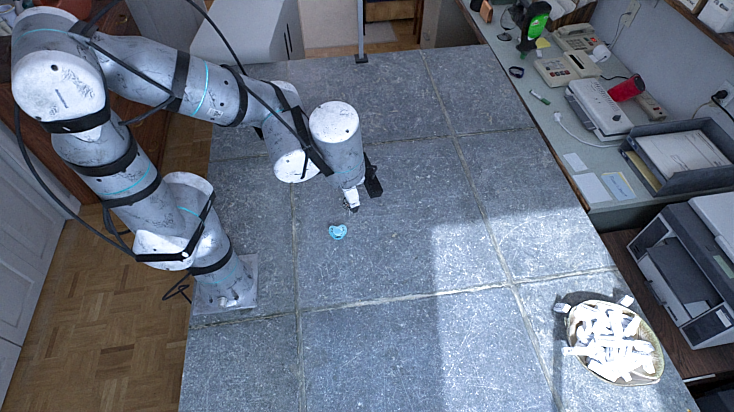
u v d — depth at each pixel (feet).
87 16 6.764
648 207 5.154
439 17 9.409
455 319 3.783
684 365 4.209
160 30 8.715
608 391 3.412
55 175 7.248
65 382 5.998
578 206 4.583
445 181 4.797
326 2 12.770
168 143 9.003
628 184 5.078
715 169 4.672
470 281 4.018
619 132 5.414
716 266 3.899
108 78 2.058
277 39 6.678
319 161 2.619
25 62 1.635
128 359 6.200
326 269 4.091
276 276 4.042
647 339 3.520
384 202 4.605
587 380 3.464
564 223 4.442
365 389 3.414
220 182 4.773
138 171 2.253
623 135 5.484
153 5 8.285
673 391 3.415
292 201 4.608
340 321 3.767
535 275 4.061
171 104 2.221
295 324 3.748
